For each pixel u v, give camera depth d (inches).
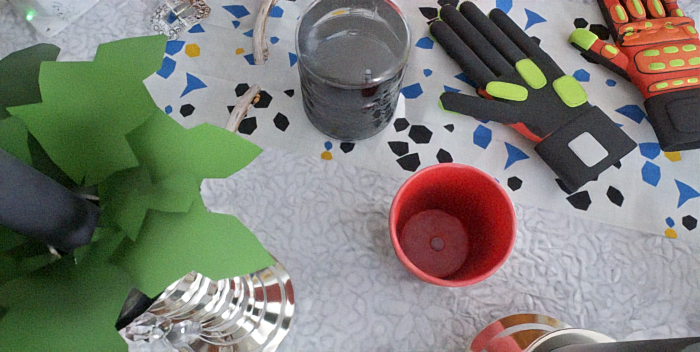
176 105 22.41
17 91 7.52
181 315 12.86
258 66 23.12
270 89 22.74
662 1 23.73
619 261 20.39
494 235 18.14
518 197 21.18
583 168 20.12
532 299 19.85
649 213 21.01
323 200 21.09
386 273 20.12
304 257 20.29
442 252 20.08
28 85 7.60
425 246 20.15
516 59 22.10
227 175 7.38
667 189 21.37
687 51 22.02
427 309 19.67
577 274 20.19
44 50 8.22
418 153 21.79
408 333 19.36
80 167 7.63
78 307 6.32
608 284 20.07
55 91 7.23
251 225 20.70
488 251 18.22
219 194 21.12
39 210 6.43
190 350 18.46
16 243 7.32
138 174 7.16
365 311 19.62
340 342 19.23
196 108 22.38
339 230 20.67
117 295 6.26
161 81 22.81
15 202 5.99
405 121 22.29
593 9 24.39
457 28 22.90
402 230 20.37
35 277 6.75
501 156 21.79
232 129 21.42
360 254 20.36
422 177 17.77
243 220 20.77
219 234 7.08
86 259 6.80
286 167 21.56
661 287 20.06
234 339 17.84
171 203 6.87
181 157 7.31
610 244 20.61
